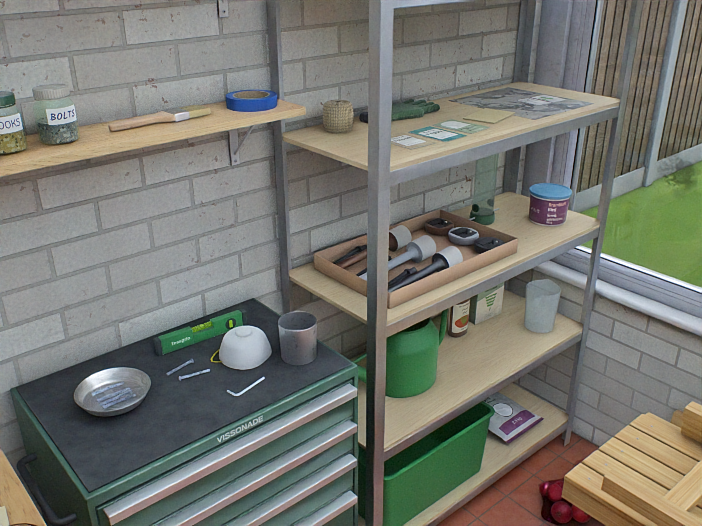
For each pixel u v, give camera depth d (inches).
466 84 83.33
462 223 82.66
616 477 64.79
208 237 66.37
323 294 69.07
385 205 58.76
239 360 59.93
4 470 46.83
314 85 68.66
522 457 92.38
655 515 61.74
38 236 55.70
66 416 54.49
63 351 60.42
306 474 61.28
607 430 97.72
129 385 57.48
